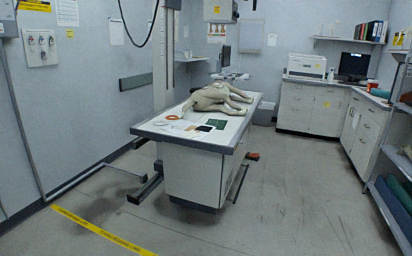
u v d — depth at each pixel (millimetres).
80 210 1619
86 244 1320
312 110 2983
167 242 1399
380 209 1507
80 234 1393
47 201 1604
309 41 3201
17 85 1313
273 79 3618
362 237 1399
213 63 3919
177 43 3445
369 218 1575
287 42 3333
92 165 2113
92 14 1806
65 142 1770
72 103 1786
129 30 2325
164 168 1622
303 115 3056
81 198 1758
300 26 3177
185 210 1716
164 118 1472
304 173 2256
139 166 2327
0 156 1262
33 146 1486
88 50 1851
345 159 2544
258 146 2887
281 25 3279
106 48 2057
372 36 2630
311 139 3135
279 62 3488
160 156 2159
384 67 2689
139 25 2472
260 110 3527
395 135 1681
